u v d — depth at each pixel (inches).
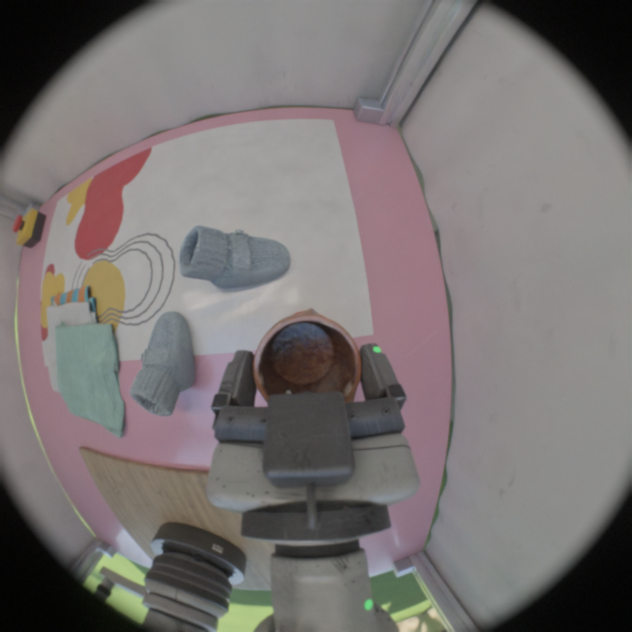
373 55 5.66
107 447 7.55
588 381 2.77
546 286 4.69
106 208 8.03
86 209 7.70
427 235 10.53
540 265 4.74
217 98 7.80
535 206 4.25
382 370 5.03
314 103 9.81
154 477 7.59
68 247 7.43
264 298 9.29
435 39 3.06
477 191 6.96
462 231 8.69
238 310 9.12
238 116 9.34
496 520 5.08
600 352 2.42
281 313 9.37
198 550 5.96
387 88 7.76
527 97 2.11
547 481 3.29
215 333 8.95
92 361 7.14
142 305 8.45
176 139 8.74
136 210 8.35
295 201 9.60
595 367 2.57
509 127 3.68
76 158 5.84
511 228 5.62
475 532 5.94
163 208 8.65
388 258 10.14
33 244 6.20
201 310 8.89
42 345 6.74
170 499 7.62
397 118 9.71
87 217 7.74
